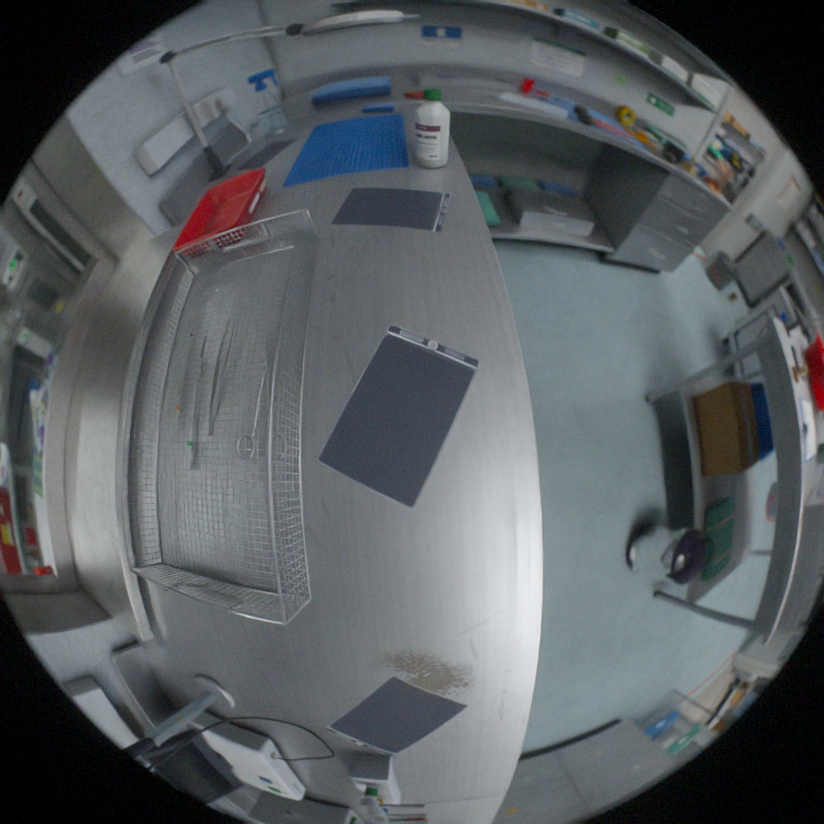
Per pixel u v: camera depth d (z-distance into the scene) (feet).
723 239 4.128
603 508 3.597
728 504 2.358
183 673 0.631
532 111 1.875
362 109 1.726
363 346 1.056
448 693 0.688
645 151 1.848
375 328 1.075
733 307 4.678
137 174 0.810
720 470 2.350
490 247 1.180
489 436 0.957
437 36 1.528
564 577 3.351
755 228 2.756
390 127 1.609
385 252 1.180
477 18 1.047
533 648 0.733
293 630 0.775
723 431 2.364
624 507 3.571
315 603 0.811
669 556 2.366
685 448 3.740
